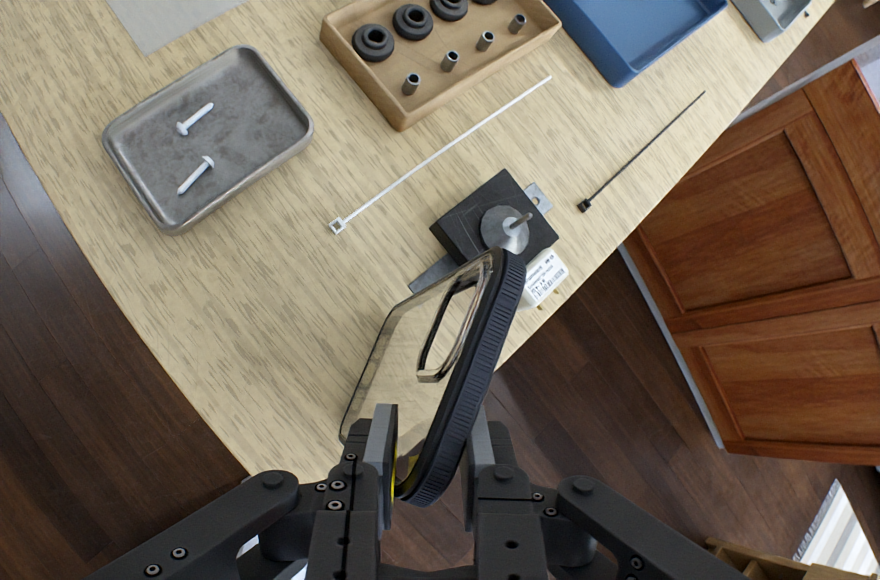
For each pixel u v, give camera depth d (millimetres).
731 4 490
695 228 1076
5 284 873
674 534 95
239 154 294
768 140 821
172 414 946
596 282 1307
